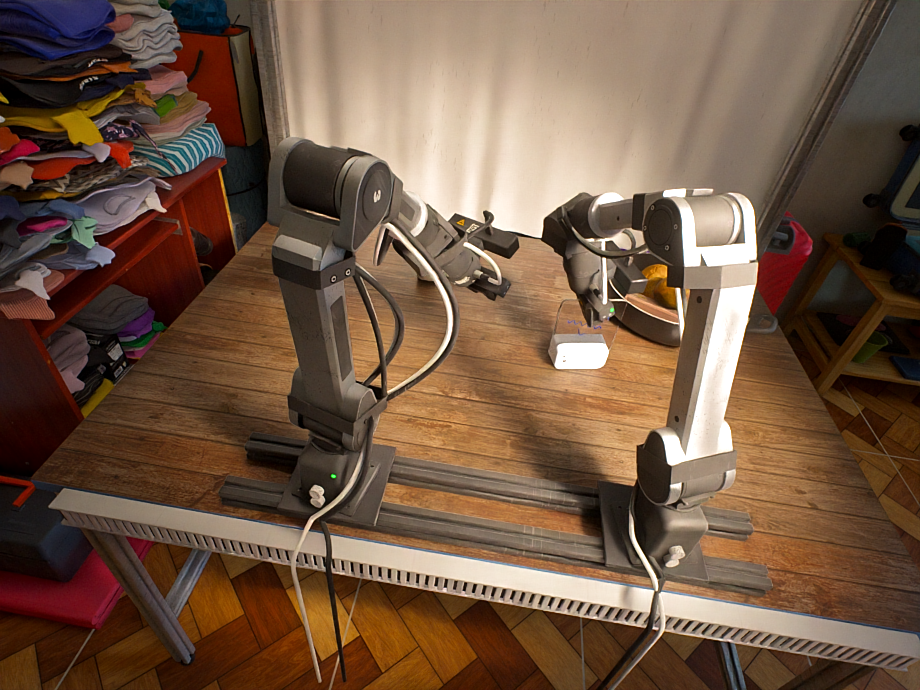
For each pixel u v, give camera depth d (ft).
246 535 2.211
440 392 2.957
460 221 2.705
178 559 4.468
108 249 3.565
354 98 3.964
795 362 3.471
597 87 3.732
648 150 3.945
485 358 3.218
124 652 3.893
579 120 3.884
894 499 5.662
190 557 3.779
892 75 5.791
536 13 3.488
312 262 1.455
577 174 4.156
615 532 2.235
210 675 3.831
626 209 2.034
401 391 2.024
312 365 1.791
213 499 2.315
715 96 3.676
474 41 3.632
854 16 3.247
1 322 3.130
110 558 2.841
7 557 3.838
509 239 2.558
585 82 3.713
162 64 5.190
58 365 3.878
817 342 7.830
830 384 6.696
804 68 3.466
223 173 5.727
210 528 2.220
